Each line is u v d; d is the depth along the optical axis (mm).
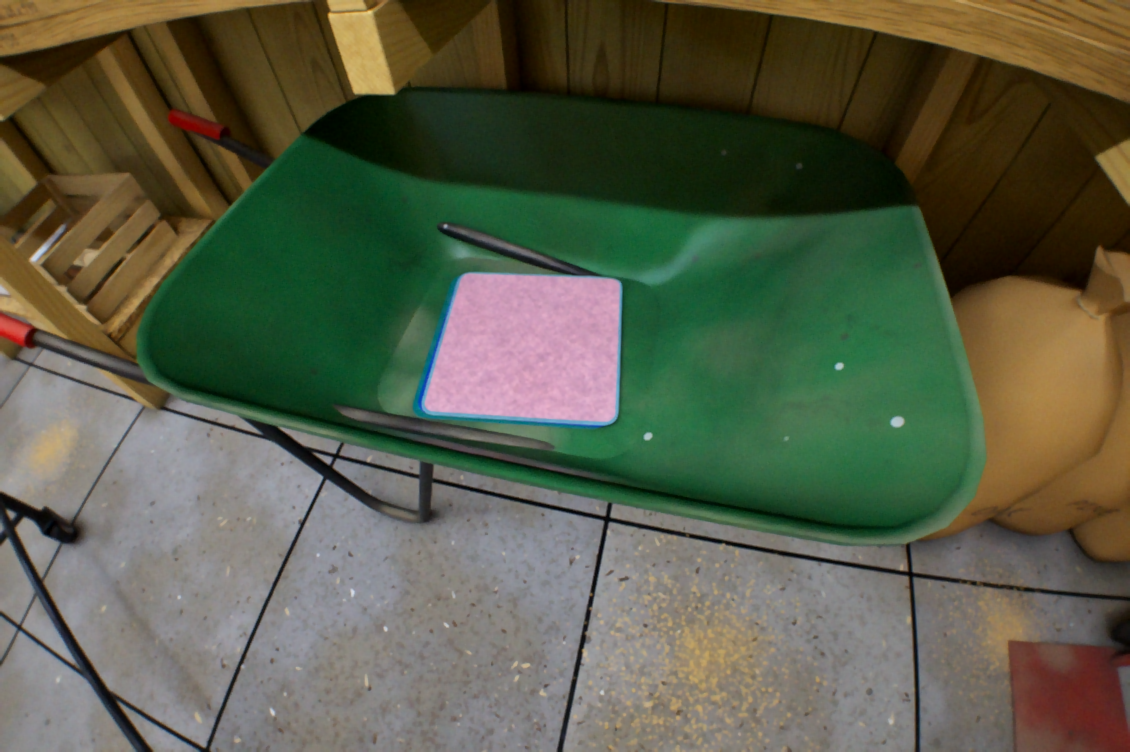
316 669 759
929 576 826
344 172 702
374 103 716
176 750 664
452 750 696
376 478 960
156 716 692
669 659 770
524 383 682
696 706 728
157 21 374
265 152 1000
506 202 790
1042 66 267
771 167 673
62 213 1039
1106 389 500
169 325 474
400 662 770
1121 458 583
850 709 712
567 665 768
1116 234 692
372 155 737
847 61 626
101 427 1029
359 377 679
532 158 741
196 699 717
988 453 601
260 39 773
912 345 450
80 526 886
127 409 1058
